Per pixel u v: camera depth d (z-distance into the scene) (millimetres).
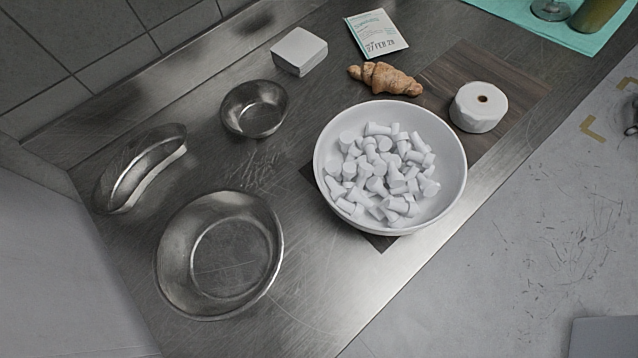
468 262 1327
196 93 682
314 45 668
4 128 507
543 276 1275
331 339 437
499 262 1316
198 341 452
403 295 1290
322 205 533
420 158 473
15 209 492
